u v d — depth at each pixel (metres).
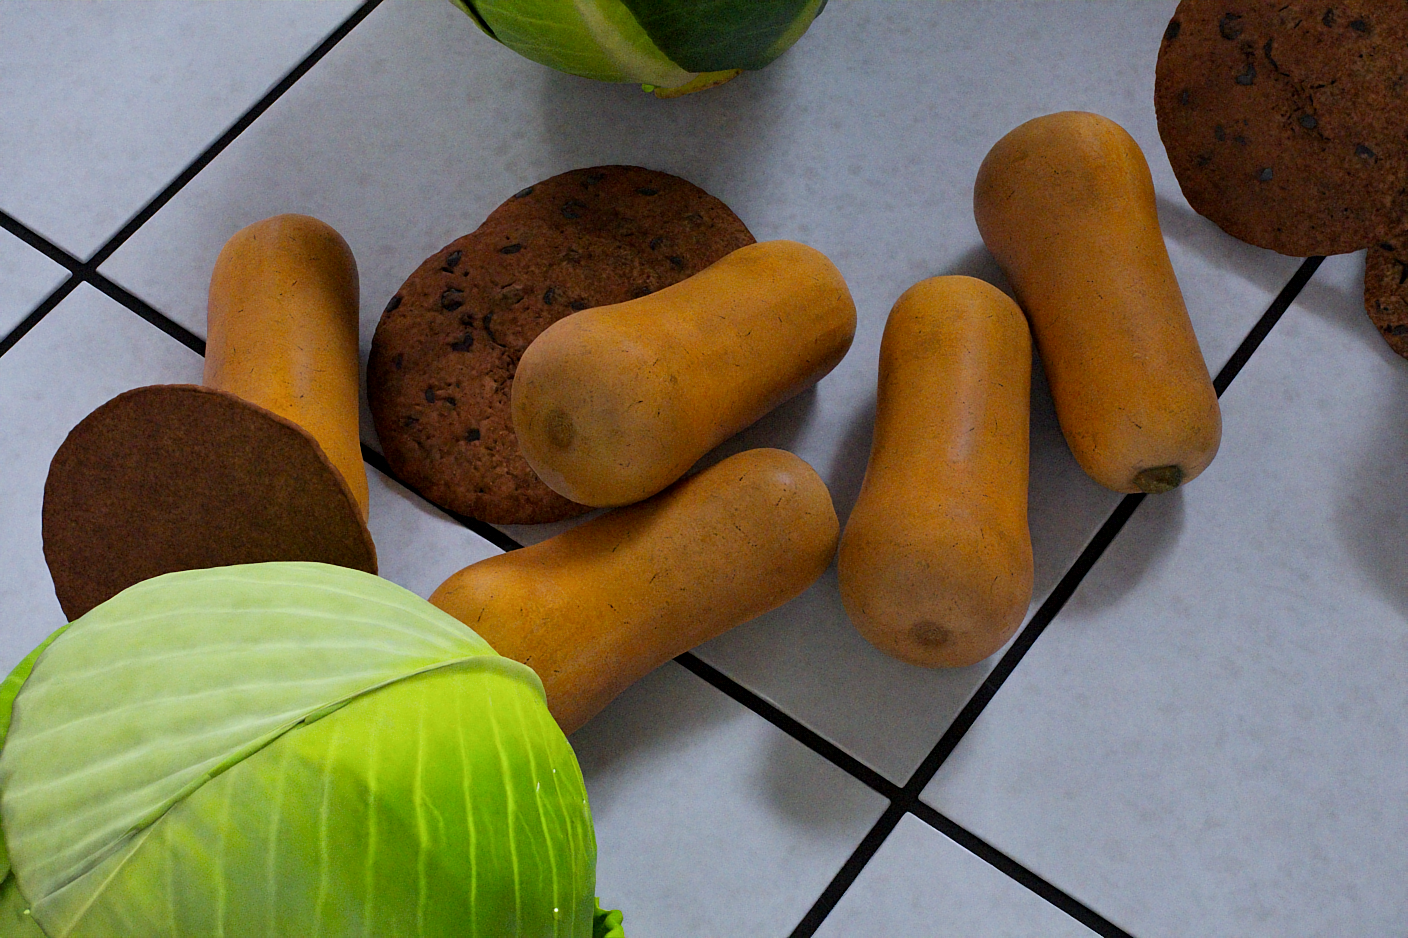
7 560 0.759
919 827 0.704
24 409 0.789
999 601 0.692
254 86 0.859
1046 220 0.758
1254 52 0.796
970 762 0.714
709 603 0.702
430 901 0.540
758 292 0.732
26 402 0.790
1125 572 0.747
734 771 0.715
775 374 0.729
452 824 0.548
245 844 0.528
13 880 0.551
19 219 0.830
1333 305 0.797
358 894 0.532
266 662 0.557
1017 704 0.724
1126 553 0.750
